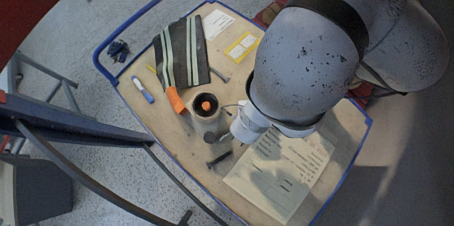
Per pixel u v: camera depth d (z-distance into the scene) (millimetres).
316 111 100
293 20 87
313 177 433
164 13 1448
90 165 1021
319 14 80
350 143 468
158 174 1034
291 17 88
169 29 572
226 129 478
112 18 1456
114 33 453
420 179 346
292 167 442
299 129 197
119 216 922
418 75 87
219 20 597
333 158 455
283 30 90
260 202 414
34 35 1476
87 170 1007
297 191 422
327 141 464
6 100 189
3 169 442
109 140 702
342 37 77
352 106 506
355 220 500
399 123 630
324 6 79
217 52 554
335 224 580
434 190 268
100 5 1542
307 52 83
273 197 418
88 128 481
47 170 717
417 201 306
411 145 478
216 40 569
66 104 1163
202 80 519
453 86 362
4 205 374
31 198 531
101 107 1163
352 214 541
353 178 715
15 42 156
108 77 490
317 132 477
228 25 589
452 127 308
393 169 502
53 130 384
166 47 559
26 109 244
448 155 280
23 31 162
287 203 412
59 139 376
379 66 112
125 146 790
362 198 559
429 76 81
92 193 956
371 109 986
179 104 452
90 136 577
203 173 443
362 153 787
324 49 80
